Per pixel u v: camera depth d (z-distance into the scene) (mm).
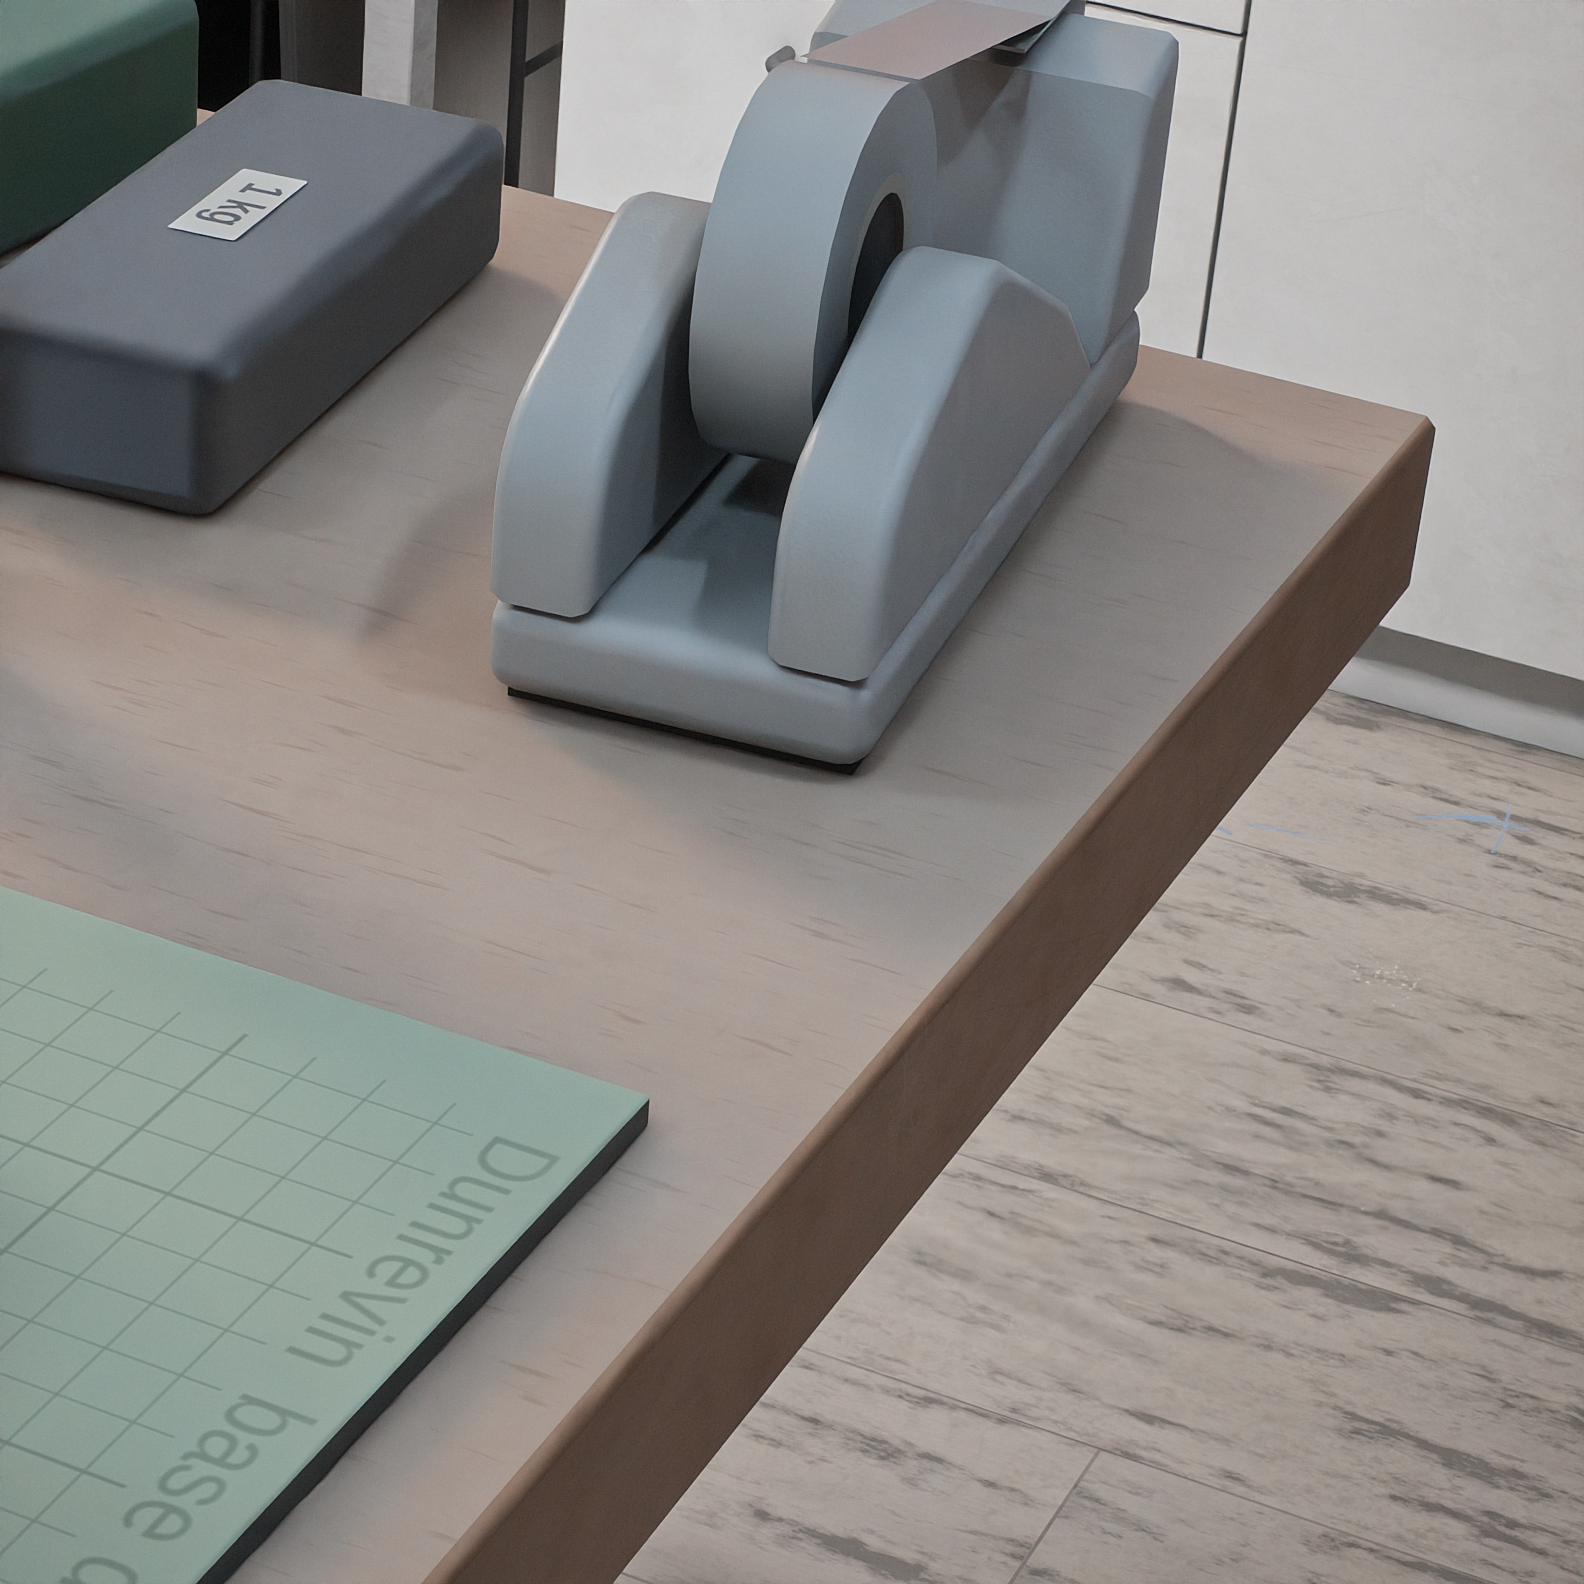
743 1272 545
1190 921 2488
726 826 628
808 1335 578
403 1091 553
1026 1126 2291
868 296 665
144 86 805
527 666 648
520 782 635
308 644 667
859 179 641
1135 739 661
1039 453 709
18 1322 505
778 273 637
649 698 644
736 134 642
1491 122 2485
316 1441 490
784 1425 2054
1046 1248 2196
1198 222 2587
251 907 599
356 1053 560
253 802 624
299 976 584
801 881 616
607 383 637
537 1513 500
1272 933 2483
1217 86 2546
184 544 693
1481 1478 2060
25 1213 524
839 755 638
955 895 616
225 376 690
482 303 785
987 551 684
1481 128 2489
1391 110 2507
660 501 661
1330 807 2617
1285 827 2592
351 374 740
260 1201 530
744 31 2662
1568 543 2572
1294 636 720
